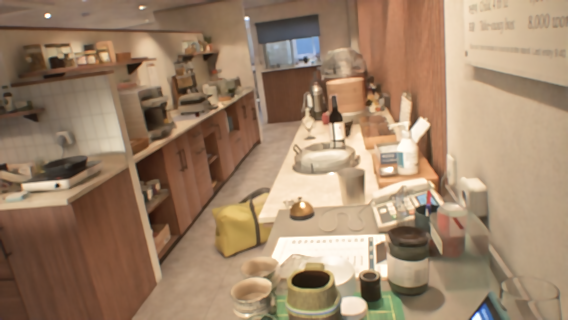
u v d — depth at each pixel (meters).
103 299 2.200
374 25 3.641
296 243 1.141
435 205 1.052
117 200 2.413
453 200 1.201
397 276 0.849
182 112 4.361
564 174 0.579
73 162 2.419
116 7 5.179
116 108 2.485
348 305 0.765
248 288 0.796
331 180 1.739
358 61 3.704
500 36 0.728
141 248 2.632
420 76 1.634
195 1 5.662
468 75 0.995
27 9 4.209
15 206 2.038
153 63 4.450
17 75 2.583
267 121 8.099
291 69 7.689
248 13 7.564
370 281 0.830
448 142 1.260
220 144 4.491
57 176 2.189
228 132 5.078
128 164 2.566
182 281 2.797
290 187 1.723
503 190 0.826
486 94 0.878
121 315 2.350
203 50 5.698
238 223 3.014
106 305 2.221
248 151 5.684
